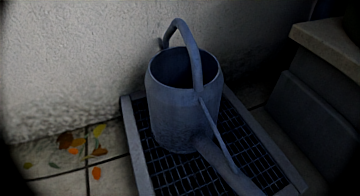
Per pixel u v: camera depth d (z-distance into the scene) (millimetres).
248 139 465
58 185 435
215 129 273
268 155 420
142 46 496
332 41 374
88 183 451
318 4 618
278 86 569
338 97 400
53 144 534
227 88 600
